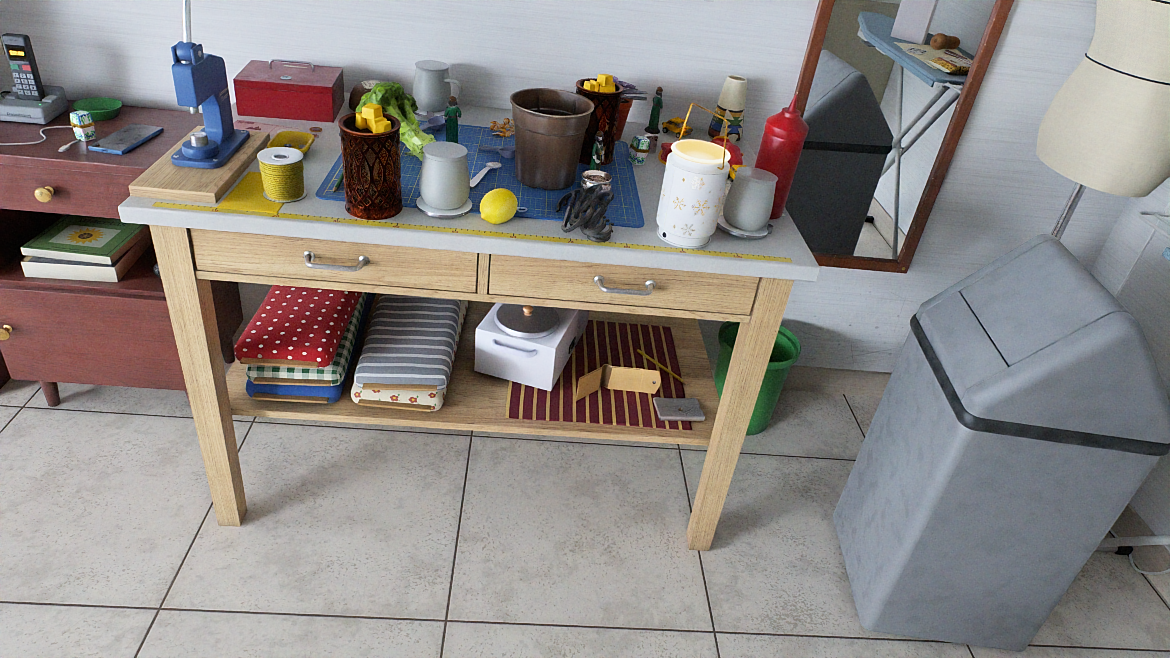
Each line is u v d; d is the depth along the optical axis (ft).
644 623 5.406
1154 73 5.234
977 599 5.247
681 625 5.428
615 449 6.872
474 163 5.188
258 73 5.457
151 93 6.086
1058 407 4.342
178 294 4.574
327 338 5.291
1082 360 4.165
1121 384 4.228
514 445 6.763
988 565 5.062
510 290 4.655
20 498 5.678
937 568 5.114
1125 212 6.919
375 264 4.526
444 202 4.423
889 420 5.531
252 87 5.341
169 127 5.782
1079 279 4.463
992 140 6.542
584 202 4.779
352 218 4.345
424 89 5.754
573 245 4.383
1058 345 4.247
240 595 5.221
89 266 5.777
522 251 4.379
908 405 5.248
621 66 6.095
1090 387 4.254
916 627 5.451
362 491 6.118
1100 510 4.732
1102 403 4.305
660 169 5.517
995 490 4.709
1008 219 6.963
